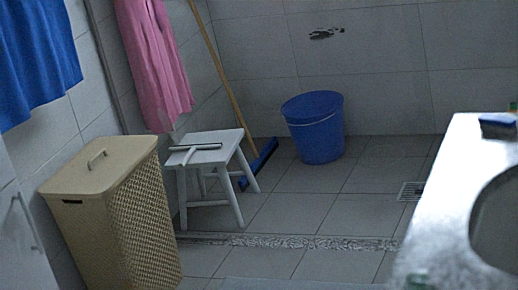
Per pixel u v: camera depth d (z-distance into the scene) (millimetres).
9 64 2434
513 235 1605
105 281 2791
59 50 2683
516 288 1237
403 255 1389
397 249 2925
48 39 2606
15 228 2193
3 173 2156
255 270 3017
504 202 1588
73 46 2740
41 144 2745
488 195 1546
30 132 2694
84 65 2966
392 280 1333
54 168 2805
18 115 2478
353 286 2784
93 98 3013
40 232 2730
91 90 3003
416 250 1393
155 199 2992
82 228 2693
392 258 2891
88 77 2987
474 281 1279
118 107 3128
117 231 2666
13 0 2488
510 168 1568
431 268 1338
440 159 1656
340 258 2966
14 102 2464
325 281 2860
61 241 2830
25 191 2666
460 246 1373
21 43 2537
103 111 3069
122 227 2686
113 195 2633
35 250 2266
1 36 2401
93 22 2988
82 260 2784
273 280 2921
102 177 2666
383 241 2990
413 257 1377
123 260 2711
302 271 2946
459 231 1414
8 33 2487
